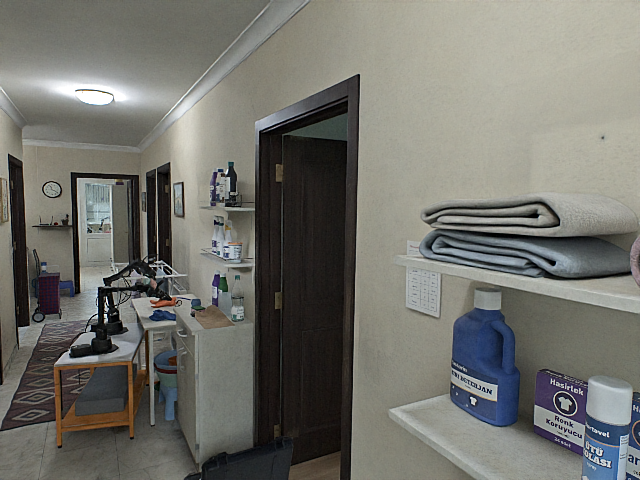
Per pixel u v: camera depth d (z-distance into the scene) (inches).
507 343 35.99
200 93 142.42
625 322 31.59
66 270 290.84
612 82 31.92
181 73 127.28
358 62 61.29
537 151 37.37
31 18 90.27
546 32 36.35
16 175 208.90
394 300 55.55
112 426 122.04
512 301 40.01
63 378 154.01
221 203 108.65
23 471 101.26
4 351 156.22
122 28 94.74
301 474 101.82
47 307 225.43
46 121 209.14
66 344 190.27
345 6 63.90
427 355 50.36
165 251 240.65
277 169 98.28
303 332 103.45
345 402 66.17
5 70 127.13
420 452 51.92
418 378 51.87
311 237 102.07
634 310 21.19
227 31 95.46
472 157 43.68
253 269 103.06
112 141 276.13
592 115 33.24
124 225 345.83
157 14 87.35
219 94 124.75
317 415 107.04
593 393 25.10
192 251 163.36
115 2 82.36
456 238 33.21
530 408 38.67
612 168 32.08
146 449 111.05
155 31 96.11
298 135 104.83
